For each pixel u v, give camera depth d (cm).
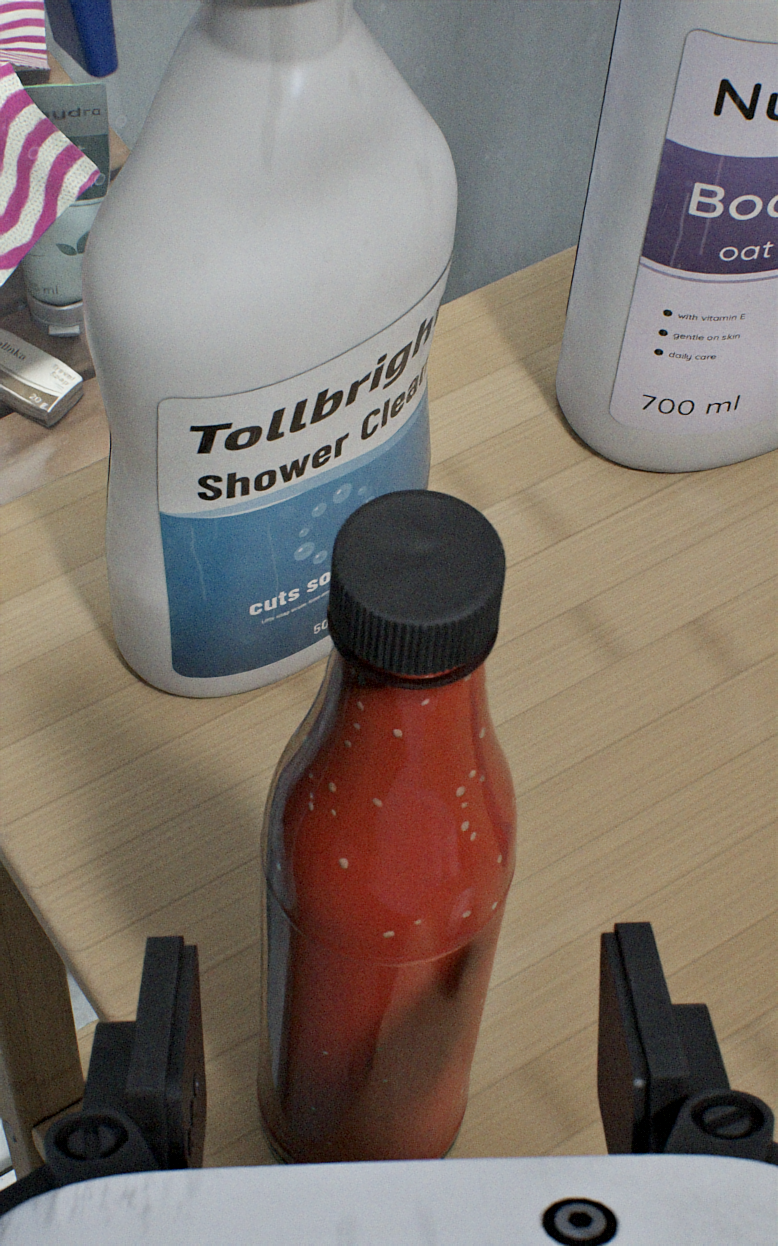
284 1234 23.2
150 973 30.2
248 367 43.0
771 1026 48.8
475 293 61.3
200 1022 31.5
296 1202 23.7
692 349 53.4
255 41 38.6
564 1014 48.7
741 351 53.7
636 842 51.4
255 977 48.8
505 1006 48.7
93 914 49.5
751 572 56.2
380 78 40.8
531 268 62.0
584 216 53.6
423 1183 24.0
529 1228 23.2
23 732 52.1
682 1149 26.8
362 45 40.1
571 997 49.0
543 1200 23.7
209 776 51.7
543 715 53.3
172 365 42.6
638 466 57.4
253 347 42.5
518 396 59.2
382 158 41.9
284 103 39.3
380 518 30.8
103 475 56.8
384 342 45.1
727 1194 23.8
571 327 56.1
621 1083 29.4
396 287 44.0
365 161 41.5
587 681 53.9
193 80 39.7
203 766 51.9
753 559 56.4
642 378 54.6
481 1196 23.8
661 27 46.4
